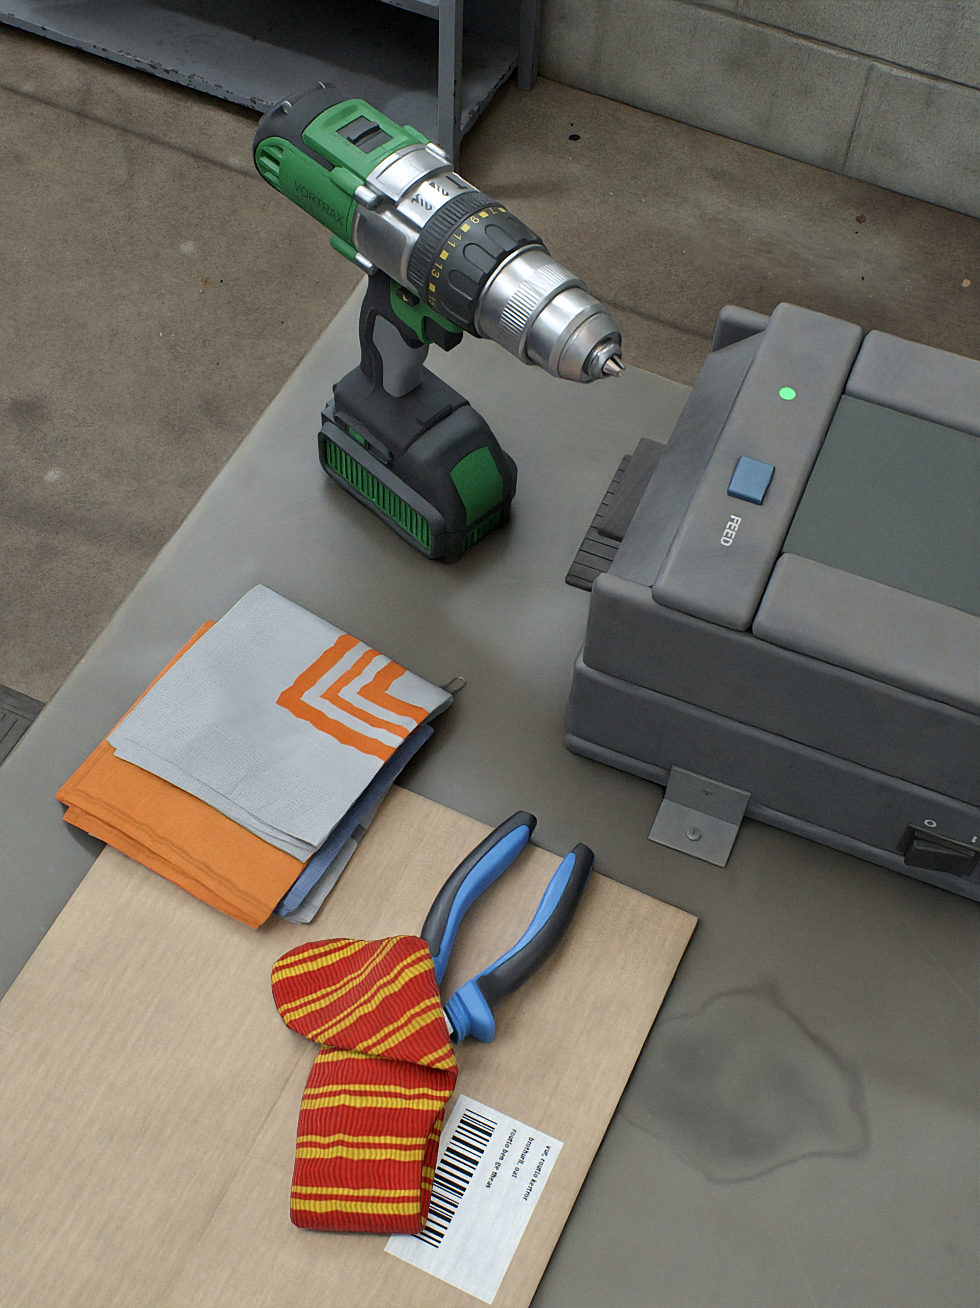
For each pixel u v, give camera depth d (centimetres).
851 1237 71.4
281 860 78.6
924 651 68.6
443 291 74.1
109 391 219.2
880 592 70.2
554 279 72.5
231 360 222.9
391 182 74.6
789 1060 75.7
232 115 250.7
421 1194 71.1
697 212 241.6
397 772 81.9
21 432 214.9
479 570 90.7
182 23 253.1
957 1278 70.6
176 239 235.5
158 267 232.3
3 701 191.7
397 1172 69.8
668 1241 71.1
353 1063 72.4
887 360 77.7
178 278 231.2
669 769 80.9
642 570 73.2
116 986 76.3
